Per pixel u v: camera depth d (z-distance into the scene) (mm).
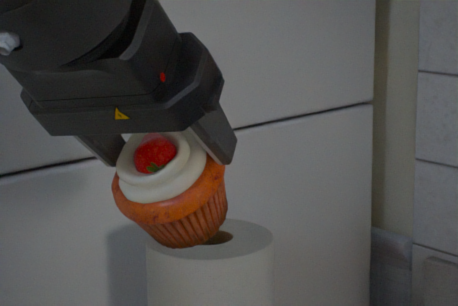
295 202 996
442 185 1063
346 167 1046
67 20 430
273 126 955
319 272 1043
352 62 1023
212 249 741
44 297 795
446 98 1039
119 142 589
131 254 852
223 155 547
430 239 1090
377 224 1157
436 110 1052
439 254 1084
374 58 1116
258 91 930
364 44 1032
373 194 1154
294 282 1016
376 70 1117
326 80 998
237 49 901
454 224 1060
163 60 487
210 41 876
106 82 481
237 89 910
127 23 473
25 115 753
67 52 443
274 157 962
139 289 866
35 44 436
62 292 807
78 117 513
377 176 1144
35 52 440
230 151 553
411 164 1100
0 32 432
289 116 969
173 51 497
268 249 750
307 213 1012
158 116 494
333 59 1000
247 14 903
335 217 1047
